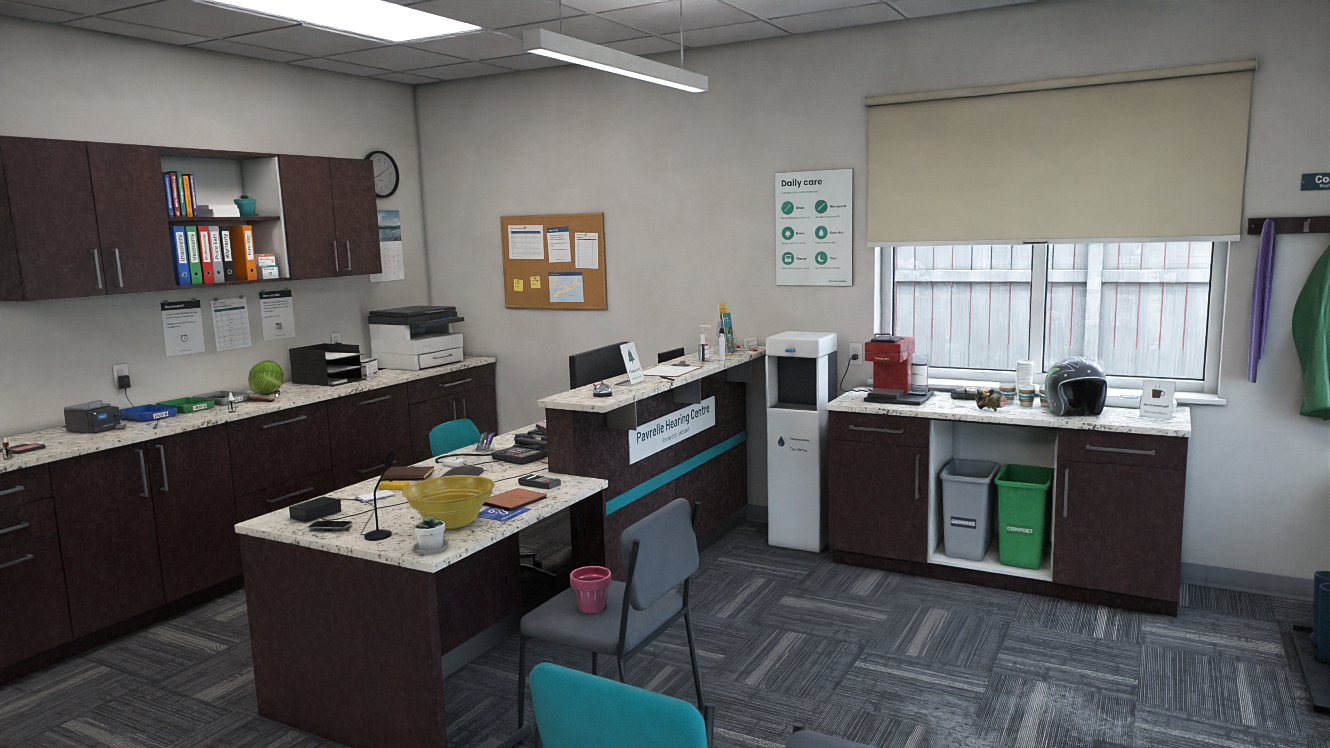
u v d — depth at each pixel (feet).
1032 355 15.292
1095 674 11.567
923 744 10.135
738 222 16.977
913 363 14.970
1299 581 13.593
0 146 12.329
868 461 14.694
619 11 13.780
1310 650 12.025
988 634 12.732
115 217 13.621
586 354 14.282
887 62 15.236
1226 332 13.535
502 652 12.609
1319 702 10.774
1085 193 14.041
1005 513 14.016
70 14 13.170
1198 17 13.094
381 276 19.613
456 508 10.129
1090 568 13.332
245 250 15.706
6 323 13.393
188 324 15.833
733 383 16.919
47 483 12.290
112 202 13.572
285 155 16.132
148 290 14.110
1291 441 13.369
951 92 14.608
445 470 12.942
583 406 12.060
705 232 17.334
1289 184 12.896
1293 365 13.209
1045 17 14.014
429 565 9.352
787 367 16.188
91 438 13.148
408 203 20.211
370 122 19.147
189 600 14.438
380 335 18.894
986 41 14.462
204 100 15.889
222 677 12.168
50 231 12.856
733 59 16.519
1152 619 13.072
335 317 18.605
